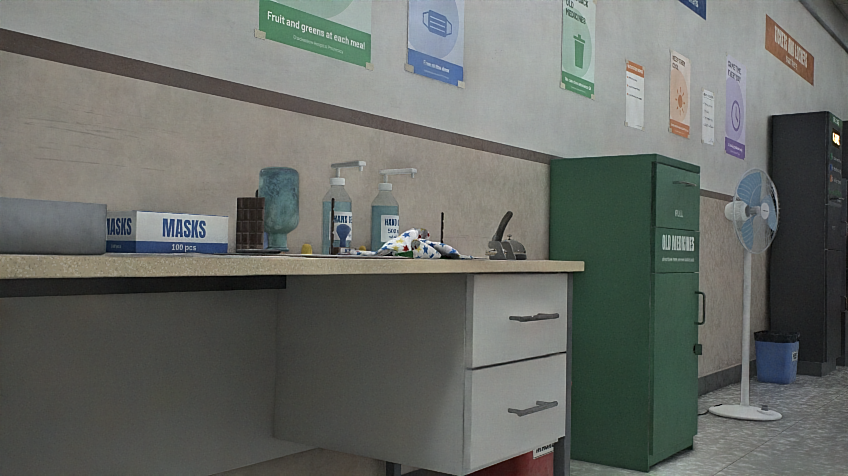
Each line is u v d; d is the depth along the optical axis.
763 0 5.721
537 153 3.167
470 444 1.717
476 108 2.821
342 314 1.926
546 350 1.979
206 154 1.906
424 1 2.575
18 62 1.558
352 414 1.900
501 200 2.955
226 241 1.741
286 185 1.782
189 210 1.868
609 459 3.060
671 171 3.113
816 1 7.043
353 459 2.318
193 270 1.126
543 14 3.201
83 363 1.639
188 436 1.841
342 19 2.275
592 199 3.129
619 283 3.057
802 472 3.044
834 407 4.415
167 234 1.623
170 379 1.802
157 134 1.800
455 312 1.746
